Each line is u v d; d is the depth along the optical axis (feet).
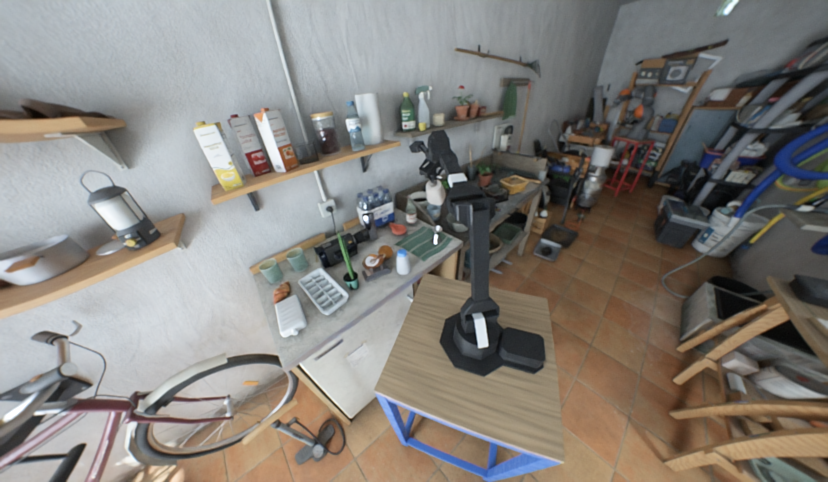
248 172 2.885
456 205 1.601
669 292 5.343
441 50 4.054
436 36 3.845
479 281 1.735
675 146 9.682
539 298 2.437
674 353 4.082
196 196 2.587
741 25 7.511
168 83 1.979
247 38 2.250
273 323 2.577
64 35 1.476
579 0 6.561
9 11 1.363
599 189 8.970
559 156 8.594
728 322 3.151
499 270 6.869
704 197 7.124
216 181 2.677
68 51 1.508
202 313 3.167
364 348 3.082
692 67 8.667
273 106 2.747
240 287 3.431
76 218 1.880
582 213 8.820
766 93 6.413
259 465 3.391
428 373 1.914
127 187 2.083
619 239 7.449
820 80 4.960
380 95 3.667
